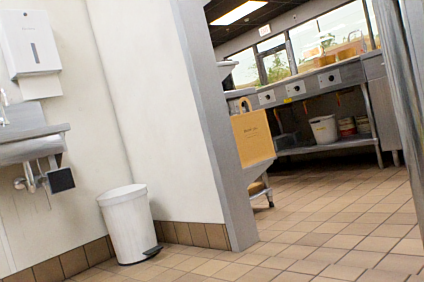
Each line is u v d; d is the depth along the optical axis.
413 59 1.103
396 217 1.830
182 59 1.875
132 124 2.377
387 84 2.716
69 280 2.139
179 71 1.914
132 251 2.120
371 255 1.486
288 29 8.534
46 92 2.157
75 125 2.318
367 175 2.859
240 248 1.895
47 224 2.146
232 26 8.521
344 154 4.007
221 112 1.910
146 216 2.174
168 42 1.924
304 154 4.382
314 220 2.103
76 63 2.366
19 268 2.026
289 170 3.983
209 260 1.894
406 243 1.513
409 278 1.246
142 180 2.451
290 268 1.555
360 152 3.869
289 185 3.217
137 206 2.129
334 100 3.945
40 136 1.830
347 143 3.099
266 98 3.563
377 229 1.739
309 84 3.207
